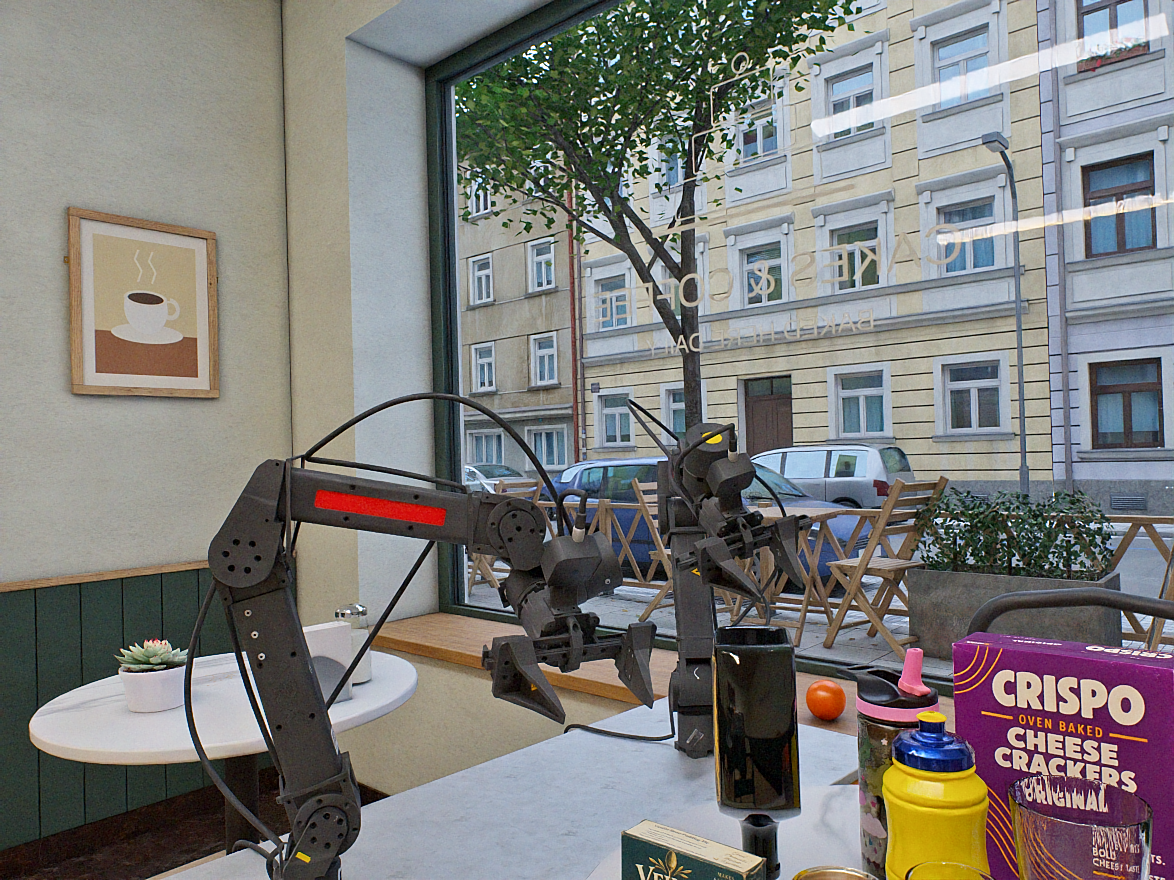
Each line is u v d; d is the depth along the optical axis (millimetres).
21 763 2298
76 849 2393
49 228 2398
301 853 761
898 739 633
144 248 2577
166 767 2579
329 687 1324
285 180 2958
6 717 2276
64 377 2415
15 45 2349
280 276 2918
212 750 1154
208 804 2672
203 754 809
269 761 2832
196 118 2718
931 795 599
